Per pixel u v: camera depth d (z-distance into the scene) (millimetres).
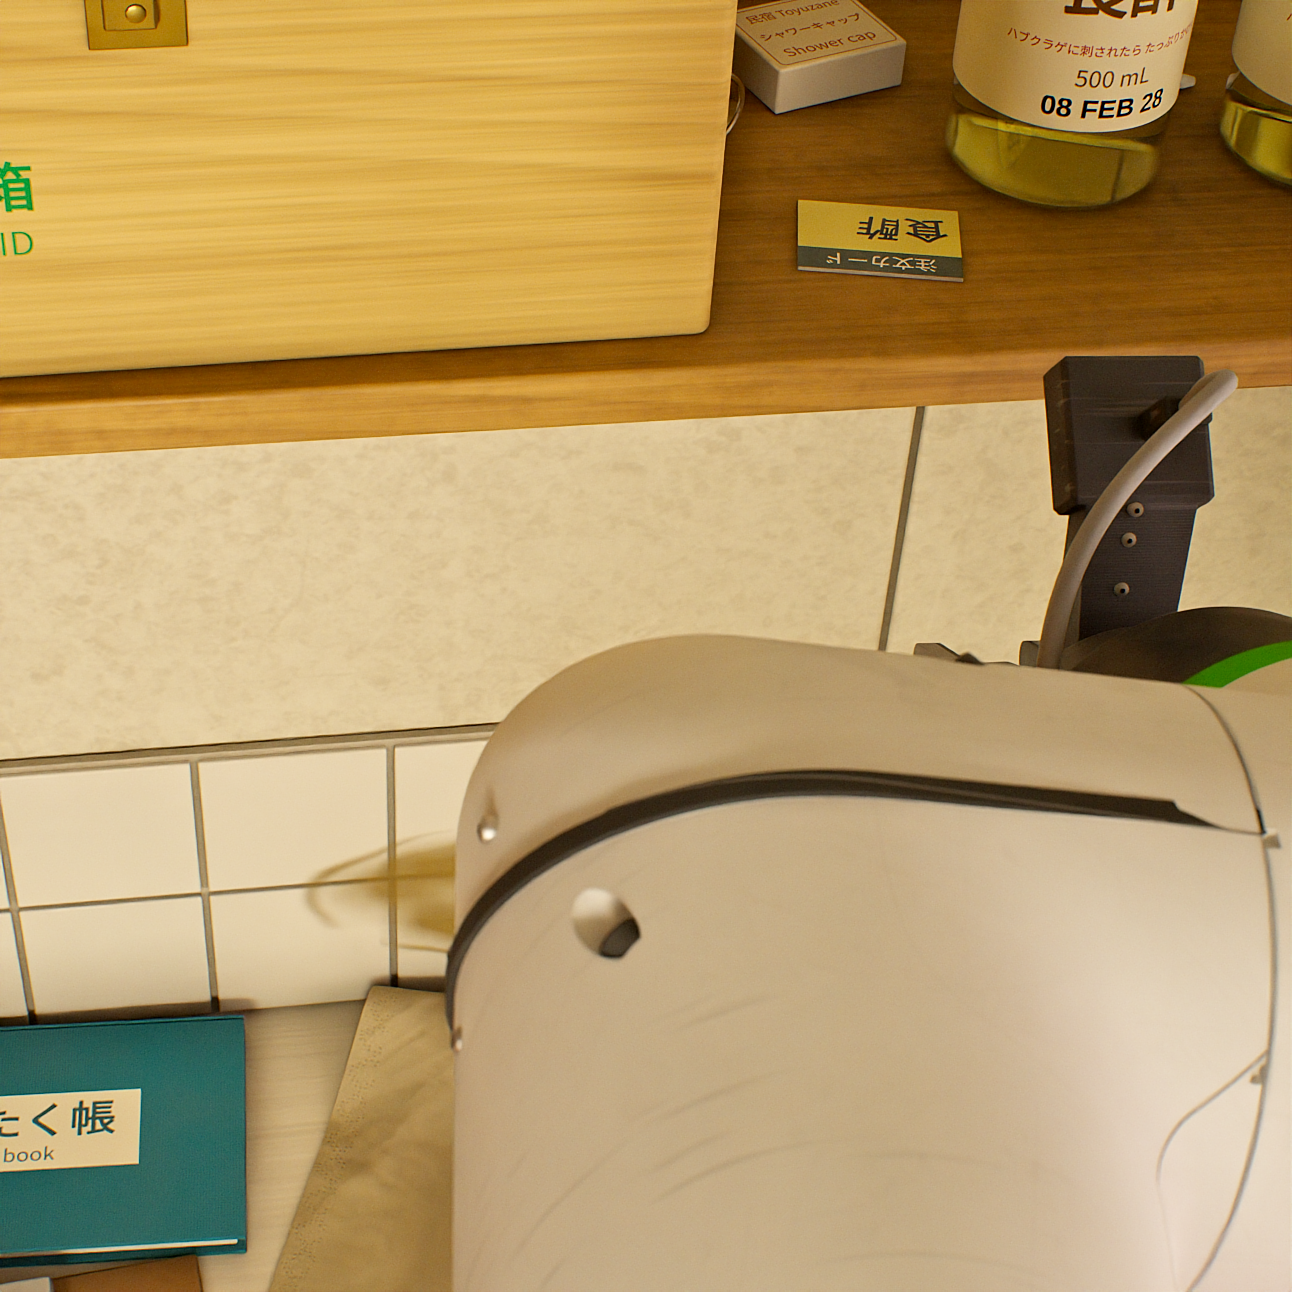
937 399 717
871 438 1013
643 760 373
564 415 699
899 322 719
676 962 348
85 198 642
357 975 1164
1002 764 373
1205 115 816
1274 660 493
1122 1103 356
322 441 969
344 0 619
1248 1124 366
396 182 656
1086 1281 325
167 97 628
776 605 1065
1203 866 370
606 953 355
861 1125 328
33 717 1038
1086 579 607
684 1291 317
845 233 749
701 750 370
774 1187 322
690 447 1001
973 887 358
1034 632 1101
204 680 1040
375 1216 1089
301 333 682
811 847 357
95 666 1025
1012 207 767
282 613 1023
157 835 1082
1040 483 1044
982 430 1020
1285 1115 367
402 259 672
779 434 1004
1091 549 555
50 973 1129
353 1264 1070
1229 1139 366
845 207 759
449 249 673
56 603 1000
